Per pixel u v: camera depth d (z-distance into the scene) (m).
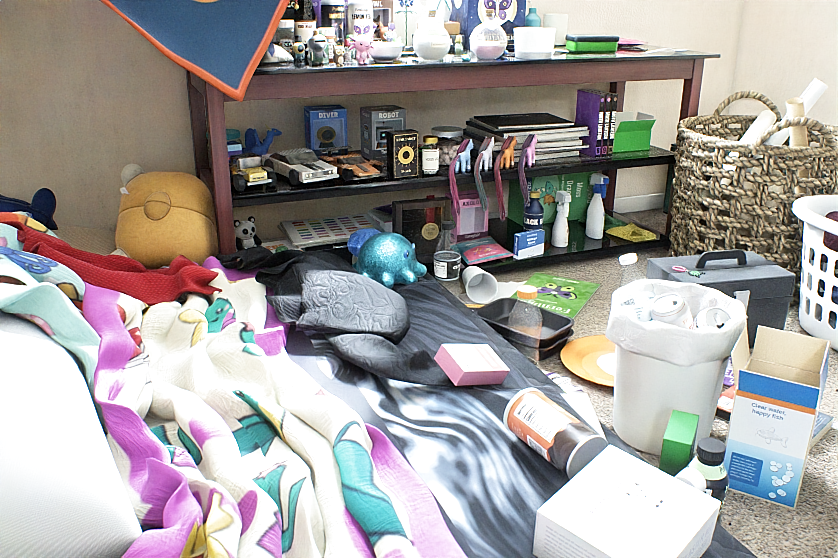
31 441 0.889
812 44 2.599
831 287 1.815
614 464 1.040
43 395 0.981
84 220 2.209
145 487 1.040
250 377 1.359
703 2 2.779
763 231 2.039
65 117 2.098
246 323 1.452
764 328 1.368
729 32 2.870
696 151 2.086
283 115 2.330
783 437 1.271
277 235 2.453
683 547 0.910
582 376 1.699
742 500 1.324
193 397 1.170
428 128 2.530
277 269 1.732
